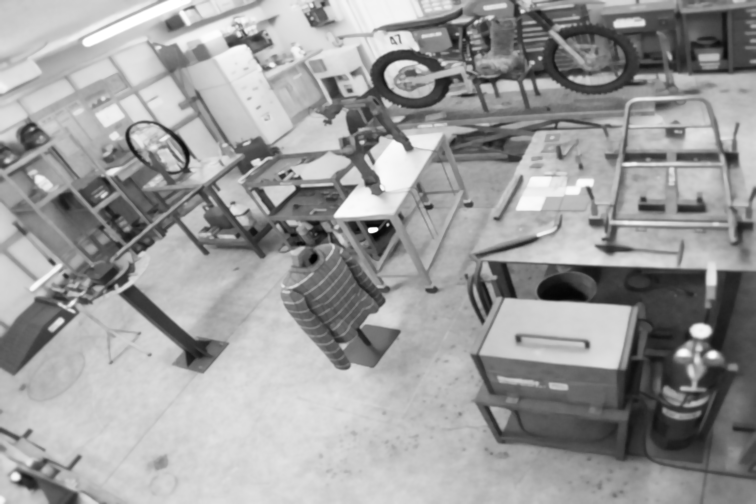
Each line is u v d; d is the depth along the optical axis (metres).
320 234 3.744
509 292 1.986
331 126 6.157
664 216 1.657
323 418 2.447
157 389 2.973
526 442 1.932
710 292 1.350
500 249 1.814
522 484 1.846
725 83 4.291
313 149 5.639
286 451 2.325
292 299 2.228
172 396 2.882
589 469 1.808
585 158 2.205
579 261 1.659
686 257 1.513
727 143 1.977
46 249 4.450
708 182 1.794
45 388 3.306
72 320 4.033
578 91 3.609
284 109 6.353
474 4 3.236
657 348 2.000
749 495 1.490
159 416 2.761
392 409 2.380
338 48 6.645
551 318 1.579
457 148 4.408
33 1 1.048
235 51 5.491
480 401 1.740
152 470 2.412
